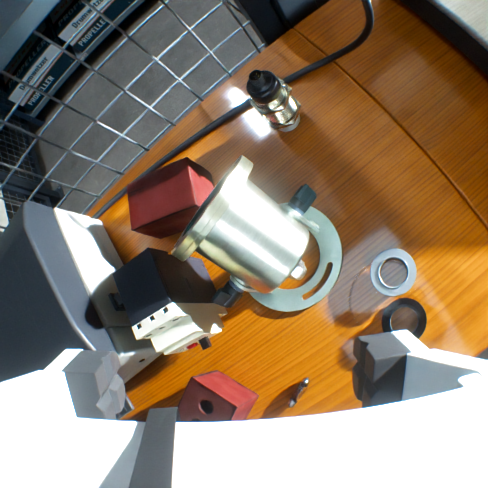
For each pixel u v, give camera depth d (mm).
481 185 277
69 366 83
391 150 316
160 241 407
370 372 81
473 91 286
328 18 360
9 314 316
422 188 300
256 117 379
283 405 325
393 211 309
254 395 328
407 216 303
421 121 307
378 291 306
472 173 282
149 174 363
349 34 347
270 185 362
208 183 378
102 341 297
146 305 295
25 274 308
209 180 383
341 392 305
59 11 1691
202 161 399
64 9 1669
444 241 287
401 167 311
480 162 279
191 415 307
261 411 333
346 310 315
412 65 315
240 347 351
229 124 392
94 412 82
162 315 287
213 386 313
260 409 333
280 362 333
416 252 296
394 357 78
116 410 92
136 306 299
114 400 92
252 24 406
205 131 396
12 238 321
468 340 266
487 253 268
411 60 316
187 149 410
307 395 317
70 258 339
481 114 281
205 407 312
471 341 264
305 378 315
